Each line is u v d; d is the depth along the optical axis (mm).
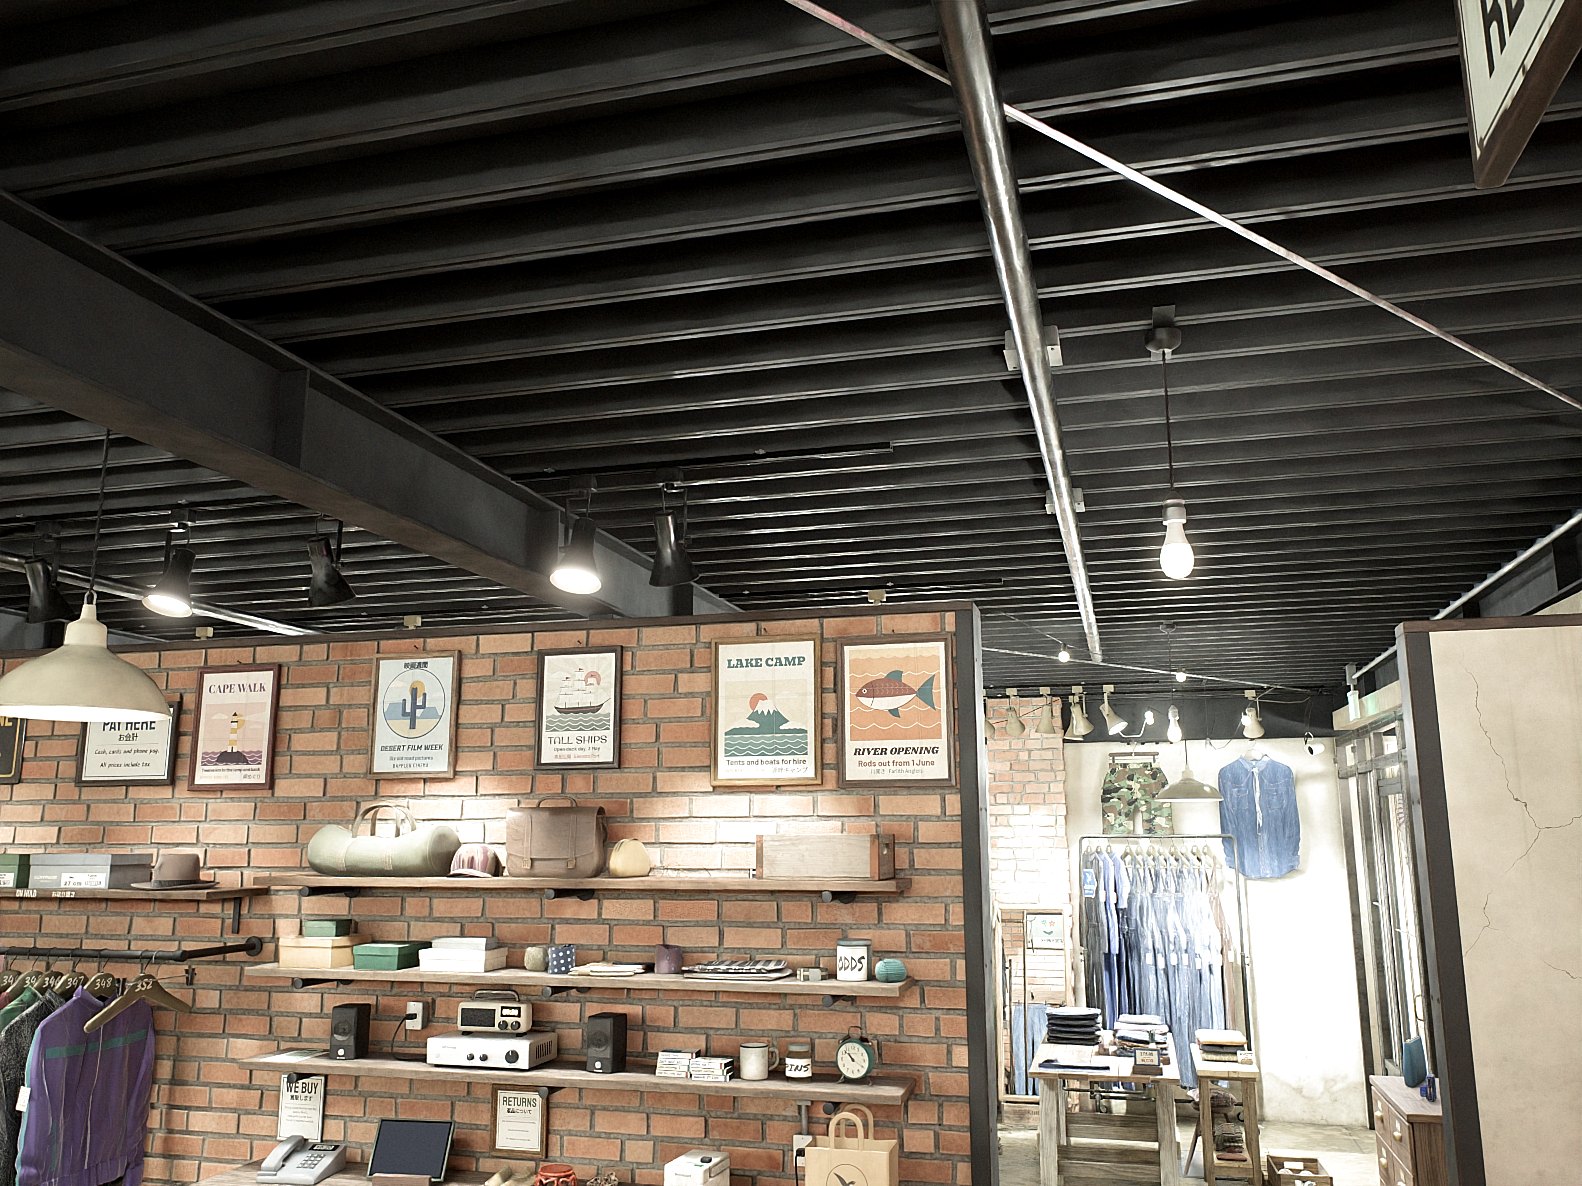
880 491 3728
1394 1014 7128
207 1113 4148
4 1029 3719
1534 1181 2701
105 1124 3902
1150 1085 8409
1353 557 4473
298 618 5631
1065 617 5698
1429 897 2862
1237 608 5503
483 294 2329
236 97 1777
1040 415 2715
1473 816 2862
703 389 2837
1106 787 9013
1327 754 8732
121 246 2080
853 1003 3659
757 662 3907
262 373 2554
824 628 3885
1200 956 8316
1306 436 3233
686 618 4012
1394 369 2652
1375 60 1590
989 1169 3463
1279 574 4754
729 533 4085
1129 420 2974
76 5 1590
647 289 2251
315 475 2706
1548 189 2039
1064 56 1666
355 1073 3754
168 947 4304
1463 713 2907
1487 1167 2729
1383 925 7451
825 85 1752
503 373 2752
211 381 2408
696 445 3257
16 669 2286
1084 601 4897
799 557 4436
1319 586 5050
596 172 1853
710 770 3873
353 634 4335
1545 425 3089
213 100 1787
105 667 2313
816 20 1553
